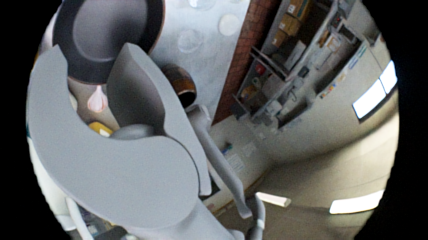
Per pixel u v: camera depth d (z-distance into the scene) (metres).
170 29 0.169
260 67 1.892
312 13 0.700
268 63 2.156
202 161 0.066
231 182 0.271
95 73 0.106
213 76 0.393
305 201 0.946
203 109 0.334
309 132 1.865
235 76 2.260
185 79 0.209
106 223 0.787
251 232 0.131
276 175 2.664
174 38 0.192
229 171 0.286
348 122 0.886
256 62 1.832
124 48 0.055
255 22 1.182
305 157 2.112
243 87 2.477
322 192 0.781
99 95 0.144
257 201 0.237
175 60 0.246
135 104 0.068
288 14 0.906
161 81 0.065
